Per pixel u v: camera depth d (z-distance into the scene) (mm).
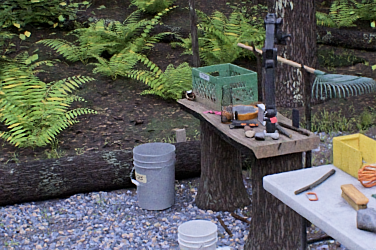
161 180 5335
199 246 4228
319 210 3160
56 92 7496
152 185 5336
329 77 4557
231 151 5292
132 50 9496
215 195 5331
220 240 4849
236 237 4880
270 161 4452
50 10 10016
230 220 5146
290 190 3393
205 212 5332
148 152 5566
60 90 7705
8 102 7417
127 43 9676
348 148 3531
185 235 4241
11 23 9996
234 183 5346
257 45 9564
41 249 4841
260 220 4561
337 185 3428
